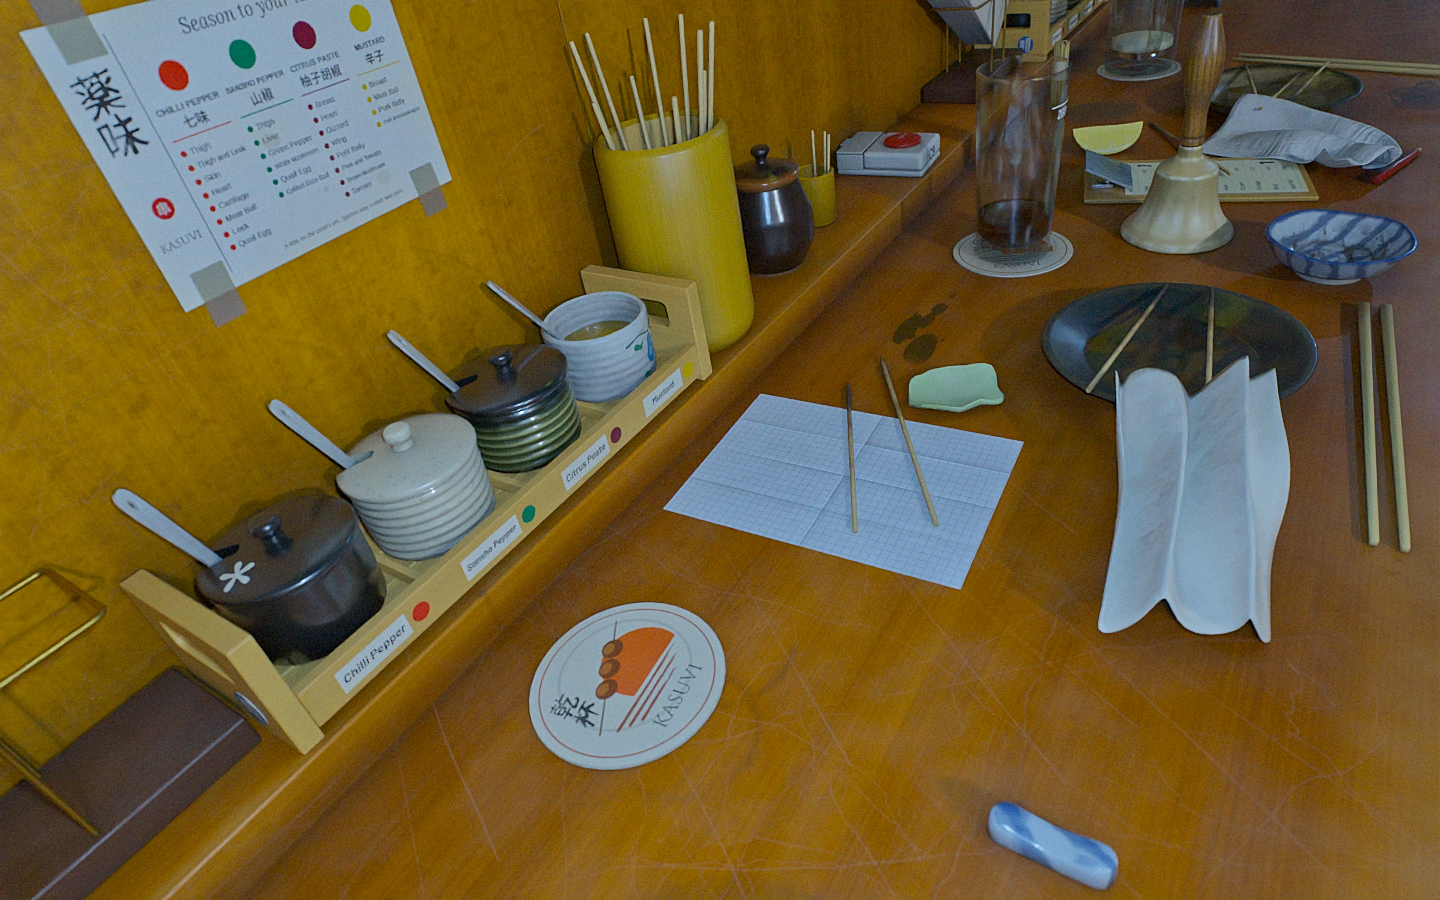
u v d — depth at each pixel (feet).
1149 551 1.262
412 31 1.372
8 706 1.112
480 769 1.221
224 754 1.155
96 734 1.180
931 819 1.069
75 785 1.115
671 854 1.080
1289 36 3.442
